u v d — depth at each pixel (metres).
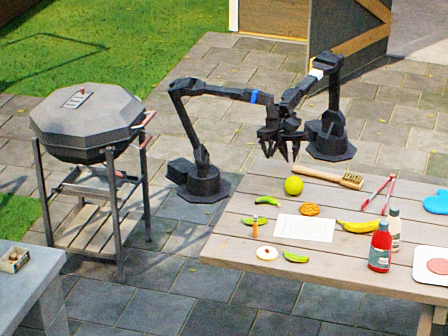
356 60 5.975
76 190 3.789
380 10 5.925
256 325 3.783
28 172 4.692
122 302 3.845
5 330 2.963
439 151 5.172
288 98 3.058
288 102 3.038
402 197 3.274
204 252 2.904
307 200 3.206
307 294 3.980
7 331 2.980
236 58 6.112
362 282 2.830
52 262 3.279
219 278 4.030
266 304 3.902
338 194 3.255
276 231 3.026
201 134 5.143
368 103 5.639
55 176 4.671
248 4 6.318
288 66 6.048
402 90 5.848
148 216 4.126
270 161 3.422
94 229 4.004
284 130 3.097
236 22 6.419
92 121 3.449
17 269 3.215
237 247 2.939
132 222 4.068
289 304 3.913
